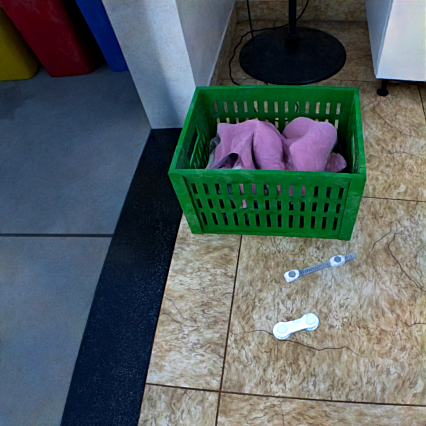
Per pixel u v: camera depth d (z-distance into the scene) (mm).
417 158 966
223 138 785
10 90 1268
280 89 799
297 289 822
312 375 741
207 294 832
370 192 923
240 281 840
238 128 806
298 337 777
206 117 894
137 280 859
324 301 806
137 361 776
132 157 1039
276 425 706
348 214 772
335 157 812
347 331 775
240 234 891
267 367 755
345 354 754
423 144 987
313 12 1279
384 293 804
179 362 771
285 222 837
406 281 813
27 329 827
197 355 775
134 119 1116
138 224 928
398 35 849
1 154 1110
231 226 873
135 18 765
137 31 793
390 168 954
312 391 728
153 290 845
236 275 849
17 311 850
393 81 1117
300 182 707
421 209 892
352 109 797
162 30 789
